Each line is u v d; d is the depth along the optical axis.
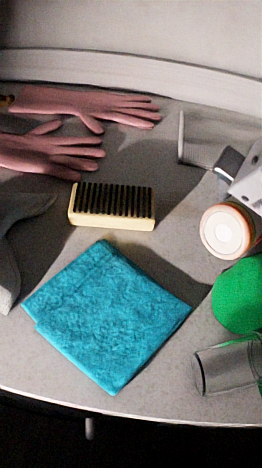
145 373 0.372
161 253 0.470
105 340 0.386
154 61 0.639
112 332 0.392
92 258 0.455
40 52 0.655
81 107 0.647
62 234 0.480
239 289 0.397
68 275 0.438
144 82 0.685
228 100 0.679
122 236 0.483
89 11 0.581
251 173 0.200
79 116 0.637
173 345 0.393
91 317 0.402
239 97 0.666
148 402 0.351
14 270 0.428
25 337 0.388
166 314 0.408
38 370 0.366
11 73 0.706
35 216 0.491
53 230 0.483
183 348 0.391
